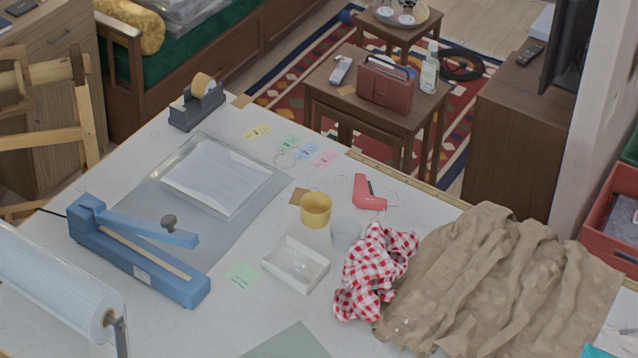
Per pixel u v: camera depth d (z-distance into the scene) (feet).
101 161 8.580
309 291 7.439
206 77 9.052
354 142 13.969
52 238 7.793
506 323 7.268
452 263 7.764
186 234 7.004
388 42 13.962
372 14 14.201
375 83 11.504
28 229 7.862
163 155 8.684
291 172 8.578
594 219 12.108
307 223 8.000
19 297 7.284
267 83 15.043
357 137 14.065
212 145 8.677
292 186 8.424
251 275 7.568
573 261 7.610
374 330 7.153
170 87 13.251
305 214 7.947
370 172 8.627
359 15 14.162
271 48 15.448
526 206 12.149
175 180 8.282
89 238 7.582
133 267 7.396
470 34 16.497
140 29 12.456
